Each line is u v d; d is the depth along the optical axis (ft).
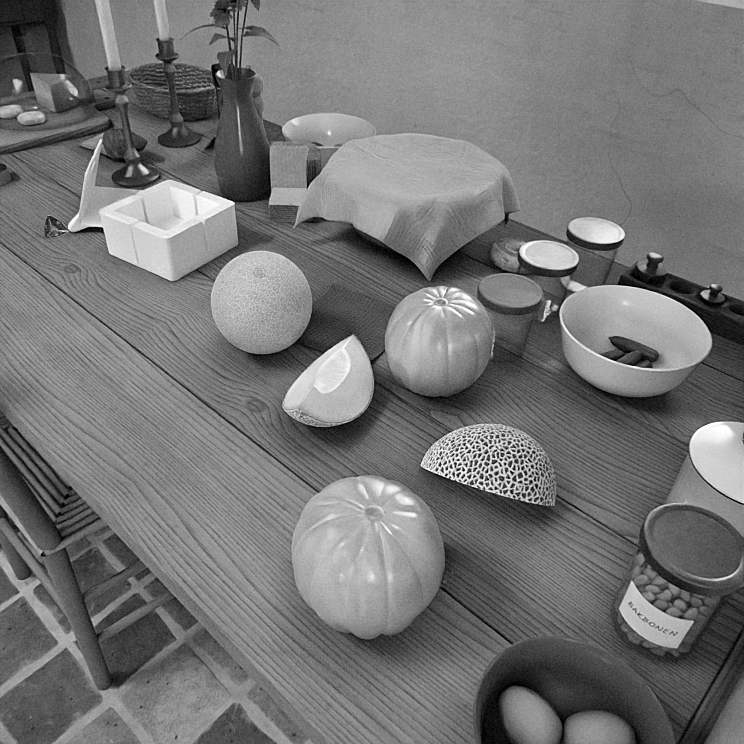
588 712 1.783
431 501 2.504
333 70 6.552
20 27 10.421
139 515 2.414
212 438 2.717
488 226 3.530
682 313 3.042
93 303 3.414
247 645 2.054
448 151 3.940
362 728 1.880
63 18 9.599
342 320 3.335
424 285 3.639
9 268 3.640
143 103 5.413
